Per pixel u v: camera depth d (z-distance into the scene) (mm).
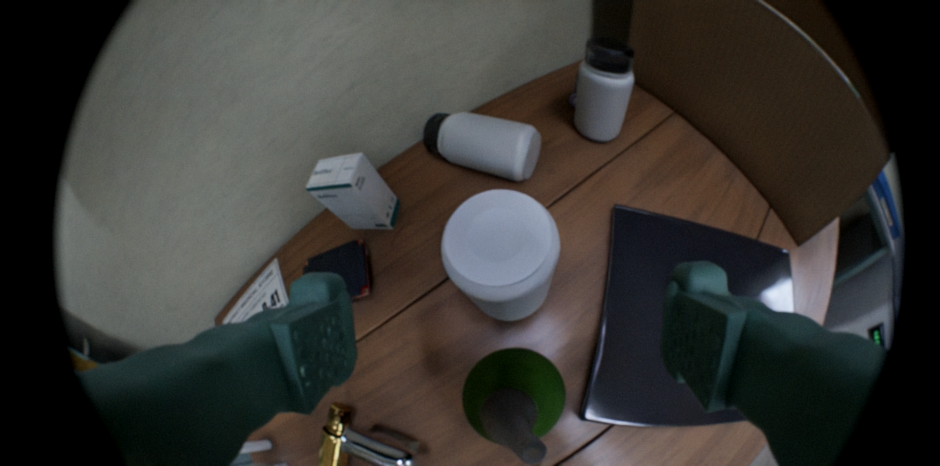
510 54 265
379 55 190
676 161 217
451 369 181
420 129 287
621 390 144
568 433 146
